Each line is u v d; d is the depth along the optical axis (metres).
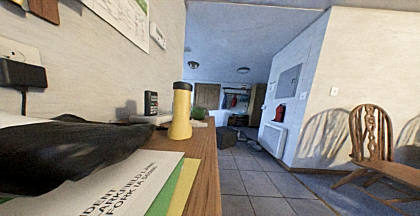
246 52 1.609
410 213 0.704
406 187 0.964
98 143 0.098
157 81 0.613
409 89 0.958
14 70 0.160
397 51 0.904
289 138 1.144
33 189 0.062
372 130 0.818
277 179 0.961
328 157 1.069
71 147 0.084
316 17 0.949
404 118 1.003
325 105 0.980
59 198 0.073
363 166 0.725
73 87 0.254
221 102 3.624
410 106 0.984
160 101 0.673
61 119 0.190
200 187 0.096
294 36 1.204
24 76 0.169
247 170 1.072
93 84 0.295
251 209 0.662
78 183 0.087
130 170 0.107
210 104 3.638
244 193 0.781
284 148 1.203
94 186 0.085
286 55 1.353
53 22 0.208
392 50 0.902
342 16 0.858
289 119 1.175
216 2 0.873
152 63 0.548
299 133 1.026
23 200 0.070
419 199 0.685
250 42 1.362
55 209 0.066
